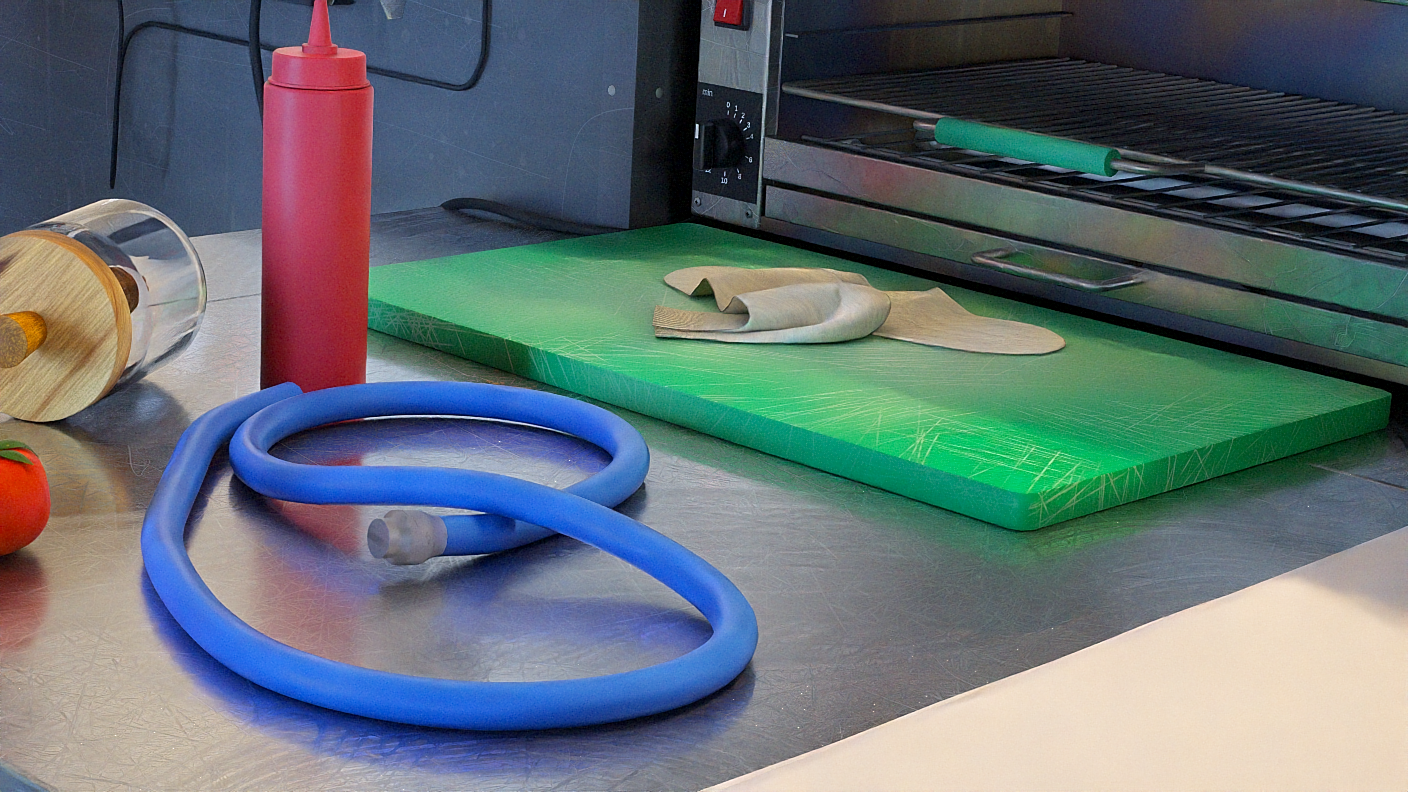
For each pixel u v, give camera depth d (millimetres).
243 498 1191
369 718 950
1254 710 956
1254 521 1235
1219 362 1454
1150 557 1175
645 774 914
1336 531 1227
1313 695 974
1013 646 1056
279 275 1330
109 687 966
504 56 1847
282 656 960
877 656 1038
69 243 1272
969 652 1047
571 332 1445
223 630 984
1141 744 920
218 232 2111
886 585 1120
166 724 935
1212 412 1350
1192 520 1232
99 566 1093
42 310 1275
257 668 964
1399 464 1342
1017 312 1547
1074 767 897
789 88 1702
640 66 1759
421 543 1095
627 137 1771
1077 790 878
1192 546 1194
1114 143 1542
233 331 1484
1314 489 1291
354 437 1294
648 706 956
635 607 1078
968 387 1374
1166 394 1381
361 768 907
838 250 1782
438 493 1126
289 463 1169
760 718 969
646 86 1767
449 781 900
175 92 2125
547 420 1315
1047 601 1111
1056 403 1352
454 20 1878
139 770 896
